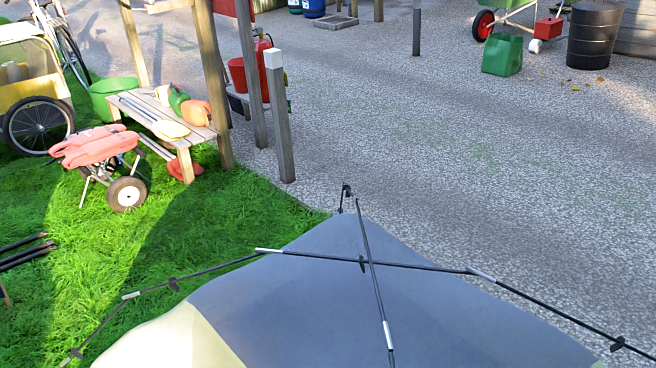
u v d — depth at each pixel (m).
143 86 4.477
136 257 2.906
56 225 3.299
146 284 2.707
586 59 4.997
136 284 2.720
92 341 2.357
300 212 3.239
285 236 2.978
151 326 1.553
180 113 3.803
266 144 4.060
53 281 2.805
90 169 3.405
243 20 3.563
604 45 4.904
